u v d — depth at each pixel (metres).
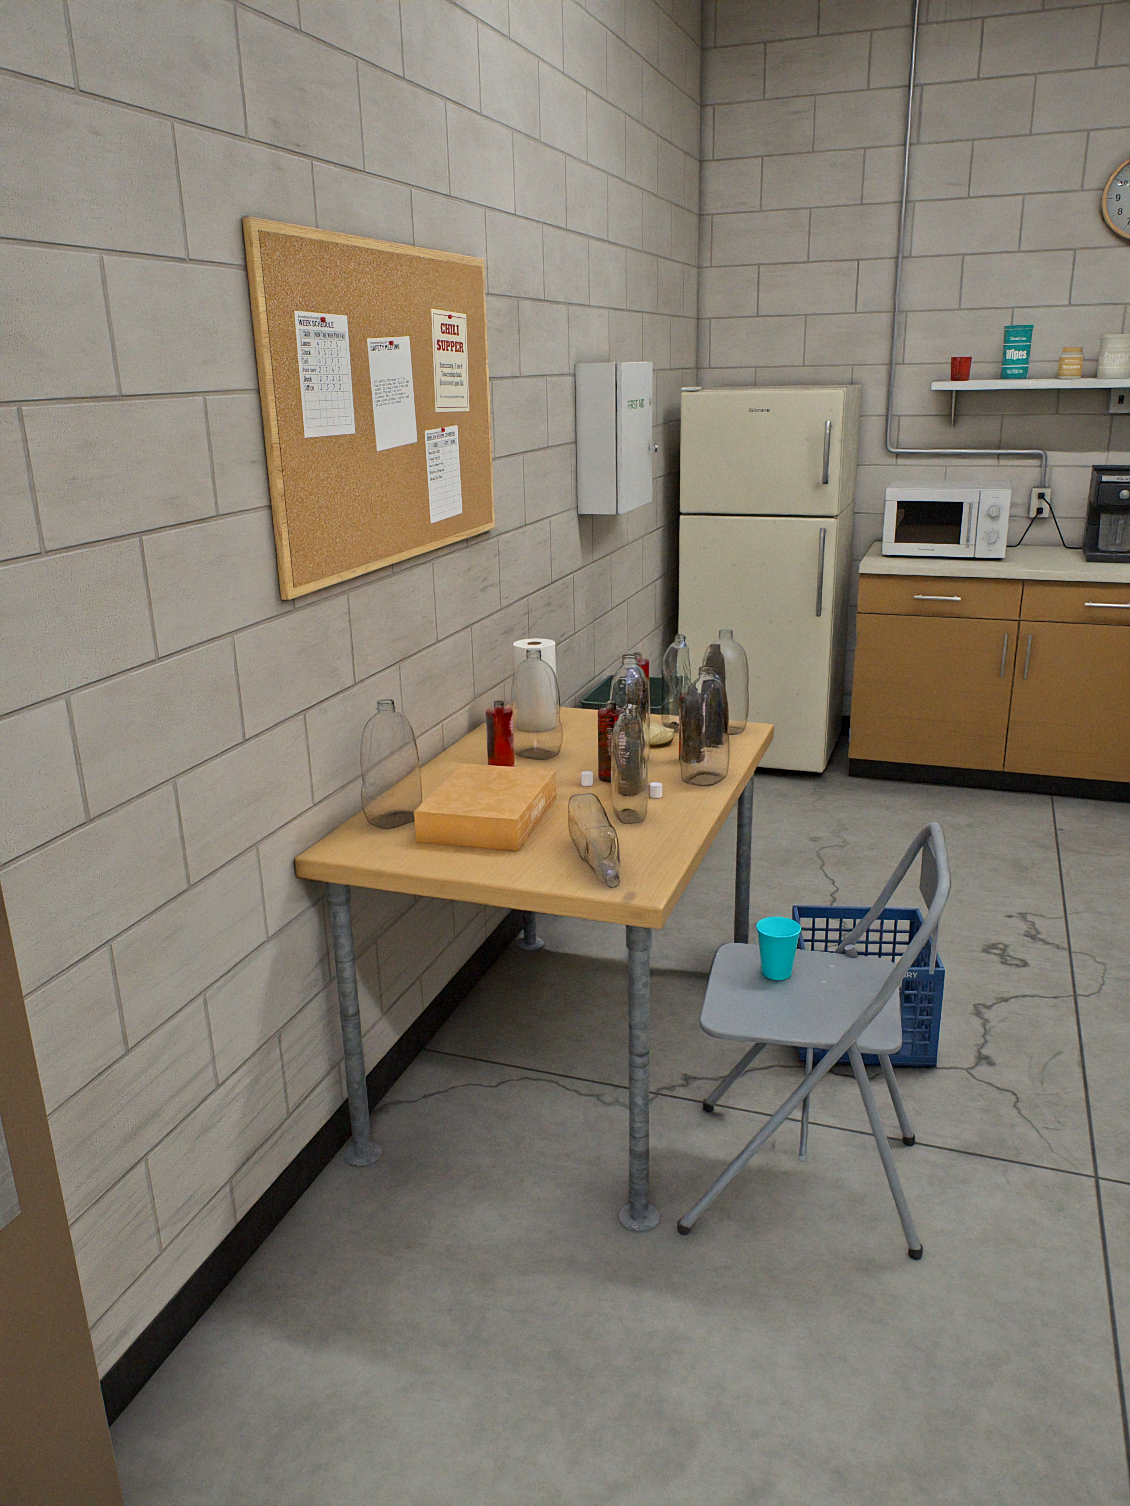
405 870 2.227
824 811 4.449
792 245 4.748
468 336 2.795
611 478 3.645
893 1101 2.535
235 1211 2.220
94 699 1.737
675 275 4.570
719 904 3.710
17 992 1.010
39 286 1.568
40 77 1.537
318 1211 2.400
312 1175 2.480
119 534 1.756
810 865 3.979
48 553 1.625
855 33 4.440
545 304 3.302
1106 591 4.206
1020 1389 1.951
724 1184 2.257
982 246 4.519
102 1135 1.842
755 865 3.989
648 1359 2.026
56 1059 1.730
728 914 3.642
